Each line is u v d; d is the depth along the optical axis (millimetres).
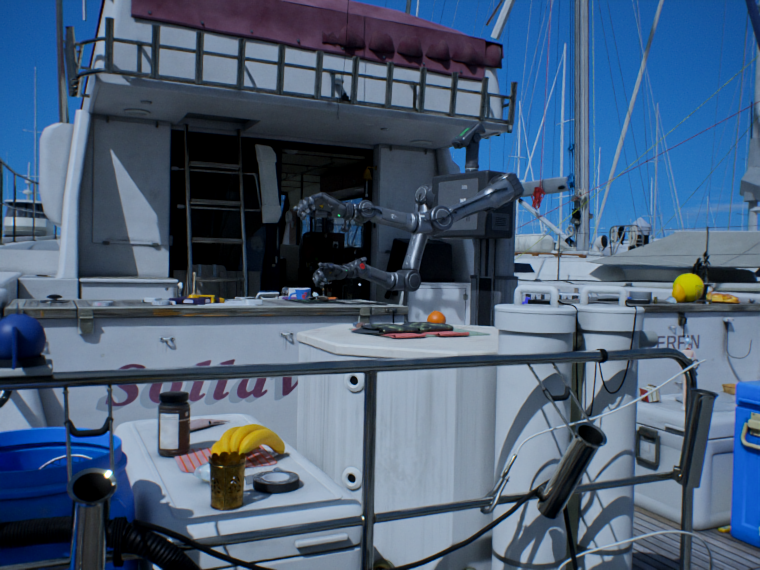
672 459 2765
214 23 4352
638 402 2984
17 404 2066
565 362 1509
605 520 1638
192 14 4295
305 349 1998
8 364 1042
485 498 1441
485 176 3082
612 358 1560
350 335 1981
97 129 5031
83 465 1262
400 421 1722
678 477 1633
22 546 1128
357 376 1746
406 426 1717
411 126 5218
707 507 2673
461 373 1678
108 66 3953
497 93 5259
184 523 1321
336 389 1780
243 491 1507
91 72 4035
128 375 1129
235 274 5597
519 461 1560
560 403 1557
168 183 5251
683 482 1621
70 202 4690
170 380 1159
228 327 2453
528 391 1549
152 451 1803
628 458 1649
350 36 4713
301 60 4602
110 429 1060
